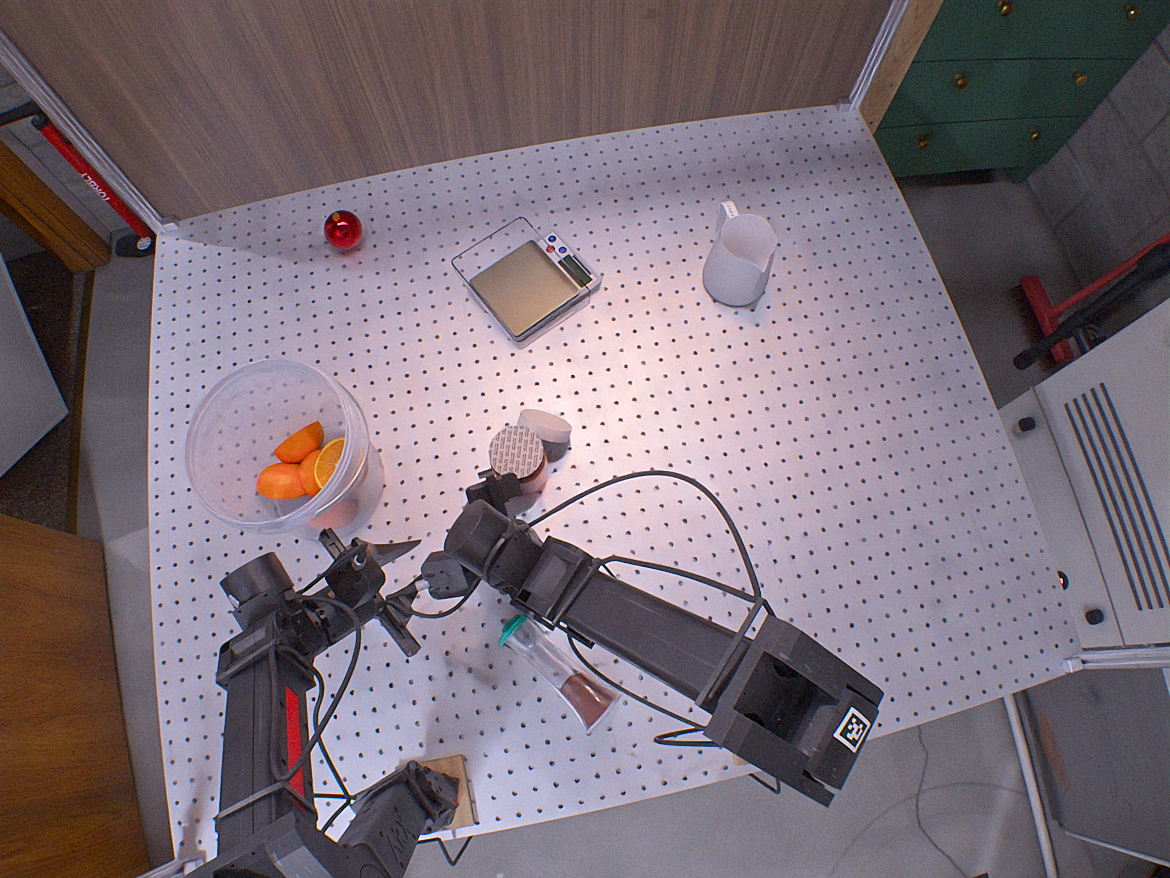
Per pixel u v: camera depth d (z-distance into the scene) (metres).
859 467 0.867
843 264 0.966
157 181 0.907
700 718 0.770
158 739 1.438
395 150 0.979
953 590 0.815
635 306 0.942
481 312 0.939
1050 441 1.185
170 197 0.945
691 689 0.409
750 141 1.039
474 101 0.923
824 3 0.860
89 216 1.783
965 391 0.902
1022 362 1.311
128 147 0.833
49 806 1.110
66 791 1.171
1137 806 1.089
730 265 0.866
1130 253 1.619
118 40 0.680
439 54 0.831
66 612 1.361
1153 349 0.909
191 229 0.991
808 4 0.858
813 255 0.970
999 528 0.839
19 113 1.322
